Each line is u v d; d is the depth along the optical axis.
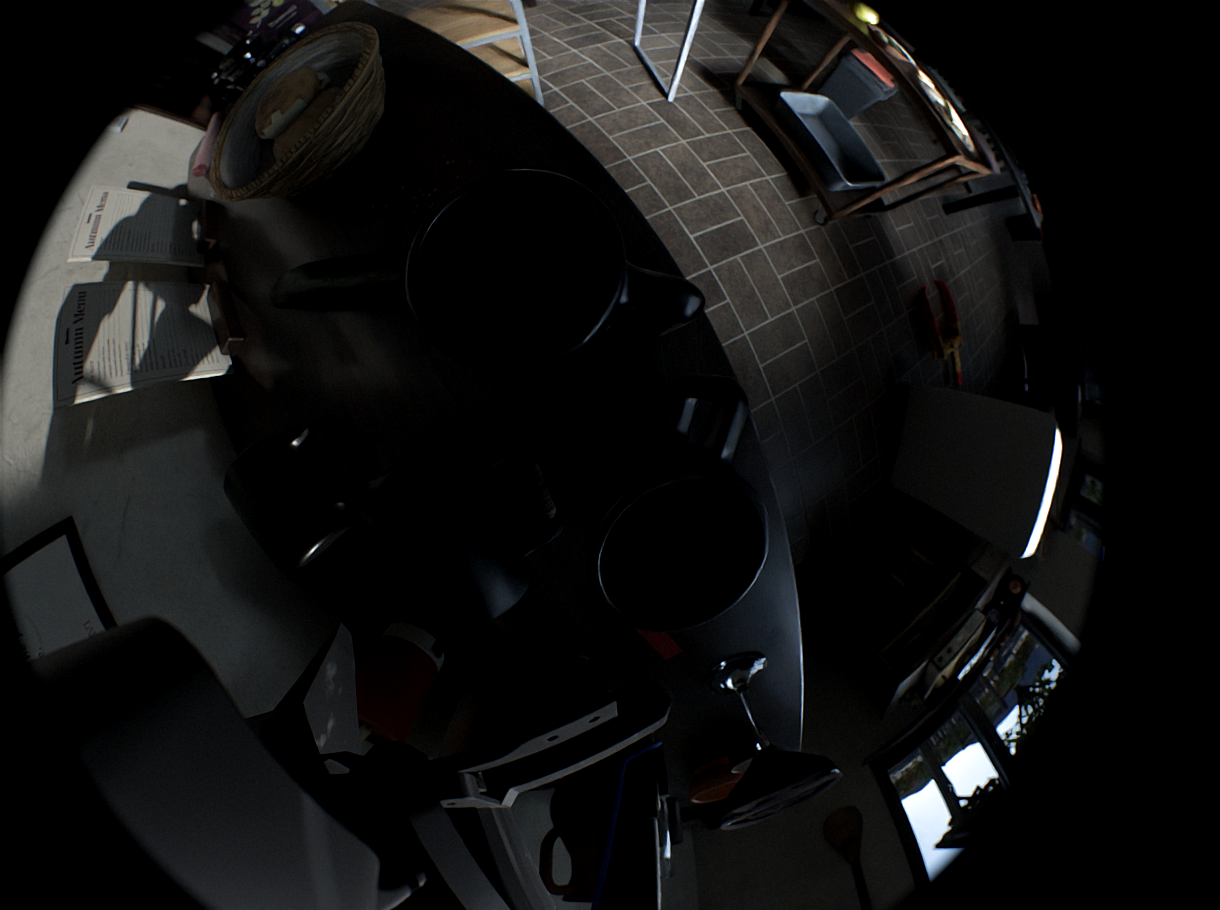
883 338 0.803
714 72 0.505
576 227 0.110
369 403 0.221
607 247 0.090
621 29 0.447
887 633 0.903
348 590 0.285
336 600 0.294
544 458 0.219
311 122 0.108
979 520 0.394
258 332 0.211
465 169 0.161
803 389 0.945
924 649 0.634
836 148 0.460
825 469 1.016
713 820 0.556
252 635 0.201
